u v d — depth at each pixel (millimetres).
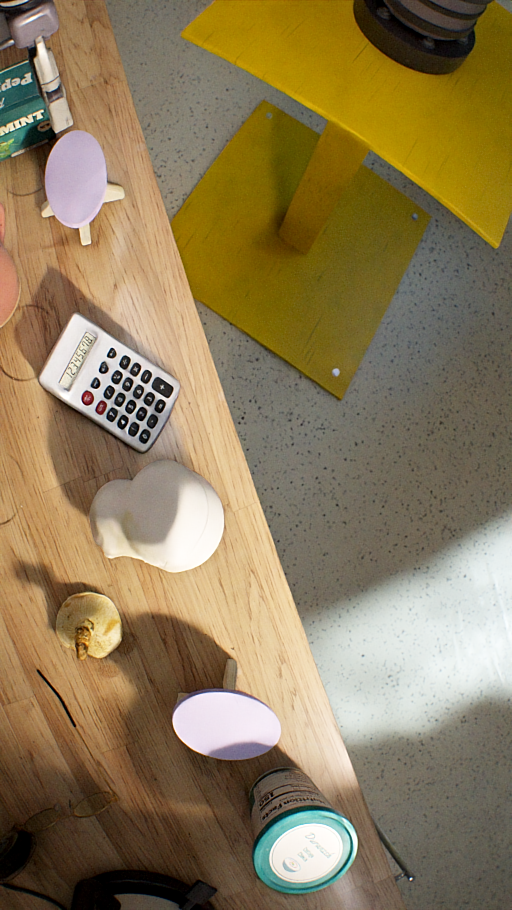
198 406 508
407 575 1487
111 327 498
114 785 454
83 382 469
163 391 490
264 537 508
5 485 464
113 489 442
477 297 1618
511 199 697
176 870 454
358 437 1494
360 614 1451
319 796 426
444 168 678
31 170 493
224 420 511
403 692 1455
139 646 476
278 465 1444
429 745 1456
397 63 685
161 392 490
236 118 1516
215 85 1515
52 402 480
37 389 478
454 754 1469
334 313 1500
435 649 1485
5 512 462
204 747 424
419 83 688
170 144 1467
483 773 1484
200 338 514
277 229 1491
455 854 1439
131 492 430
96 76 516
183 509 412
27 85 423
